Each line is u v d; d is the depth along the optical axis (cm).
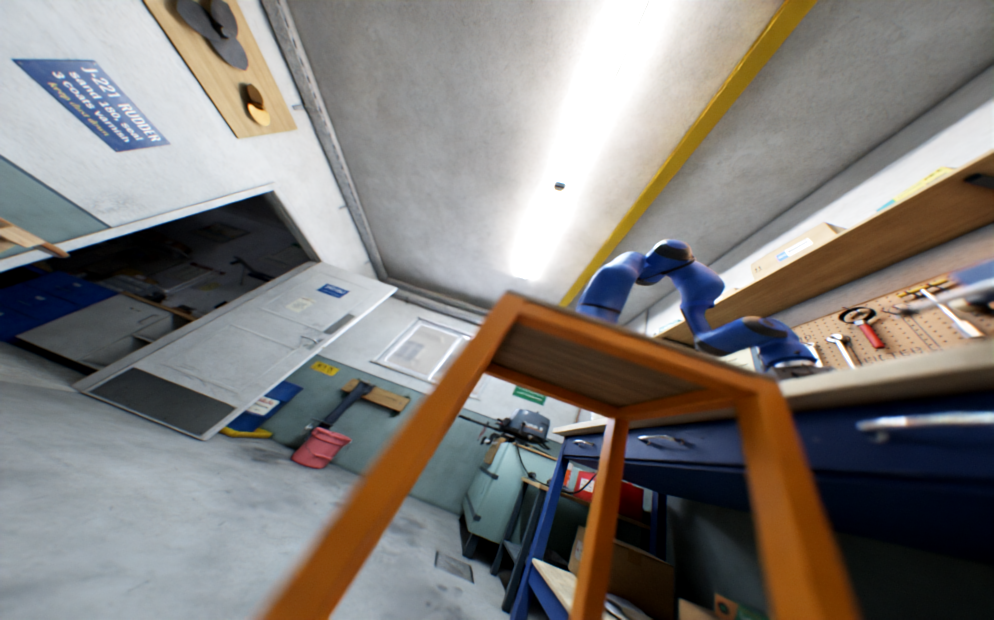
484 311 357.2
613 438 62.1
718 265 193.8
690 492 87.8
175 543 68.6
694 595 93.6
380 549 107.5
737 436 51.3
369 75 169.4
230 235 402.9
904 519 40.9
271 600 17.0
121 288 288.9
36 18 96.7
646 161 160.1
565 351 50.8
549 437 267.5
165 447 127.3
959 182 71.0
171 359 181.2
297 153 197.3
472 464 240.9
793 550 24.6
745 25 108.2
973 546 41.1
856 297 97.7
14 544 52.3
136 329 233.8
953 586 52.9
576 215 206.1
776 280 111.7
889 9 95.5
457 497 222.5
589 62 131.9
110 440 112.6
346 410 256.6
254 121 164.5
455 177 212.3
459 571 114.6
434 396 27.8
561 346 49.6
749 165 145.9
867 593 61.6
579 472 157.7
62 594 46.7
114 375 168.8
